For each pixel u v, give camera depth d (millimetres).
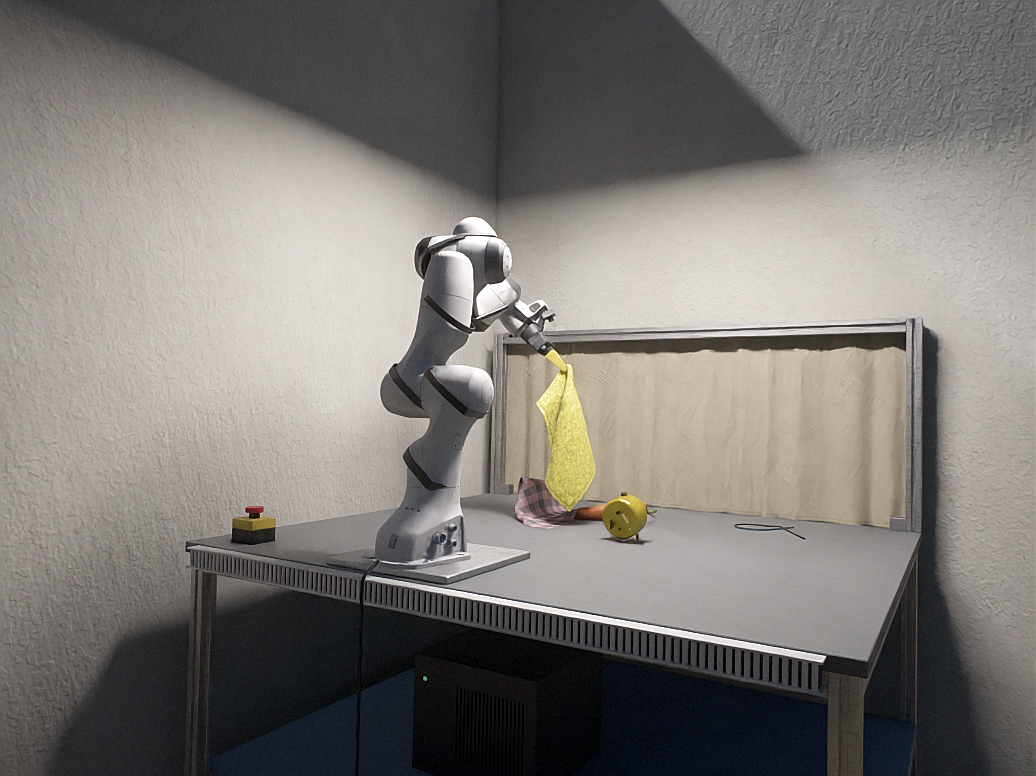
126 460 1691
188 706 1690
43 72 1542
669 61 2594
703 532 1987
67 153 1582
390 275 2434
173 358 1788
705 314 2492
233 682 1932
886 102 2225
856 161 2263
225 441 1910
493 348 2800
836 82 2302
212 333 1878
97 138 1635
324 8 2191
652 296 2594
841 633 1098
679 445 2487
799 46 2364
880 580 1456
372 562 1428
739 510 2357
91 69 1624
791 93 2372
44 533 1545
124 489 1688
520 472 2791
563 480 2038
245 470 1962
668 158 2582
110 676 1662
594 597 1276
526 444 2784
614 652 1126
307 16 2137
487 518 2152
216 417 1888
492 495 2715
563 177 2800
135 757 1711
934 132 2155
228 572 1579
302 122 2122
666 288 2568
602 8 2740
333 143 2222
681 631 1100
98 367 1638
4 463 1482
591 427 2643
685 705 2126
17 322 1501
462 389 1468
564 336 2658
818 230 2313
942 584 2102
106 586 1654
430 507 1481
